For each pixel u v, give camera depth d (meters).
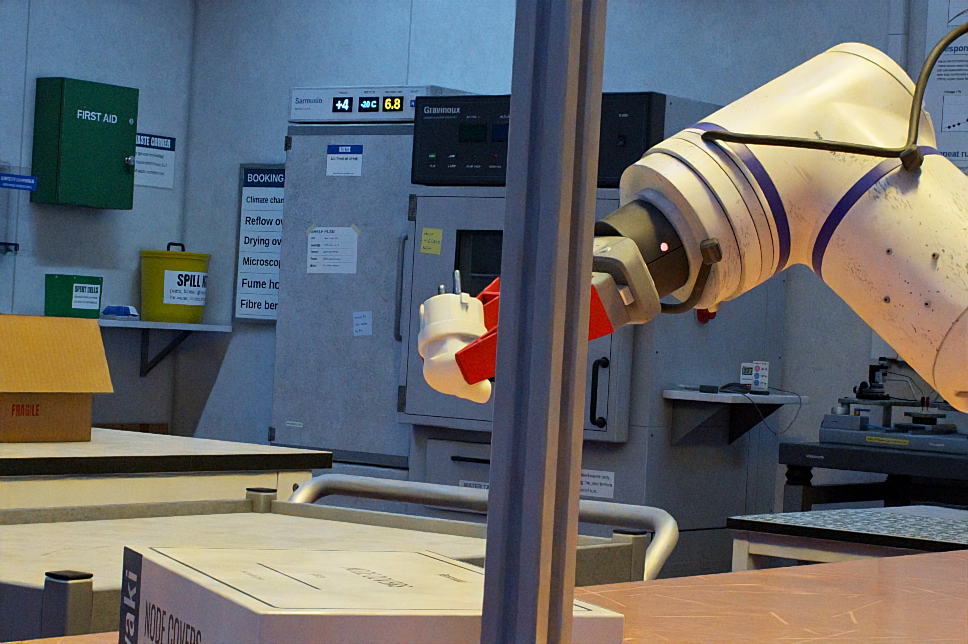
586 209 0.685
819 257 1.351
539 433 0.675
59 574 1.604
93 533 2.150
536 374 0.676
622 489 6.710
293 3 8.619
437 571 0.908
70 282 8.163
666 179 1.329
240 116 8.759
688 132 1.359
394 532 2.329
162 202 8.831
